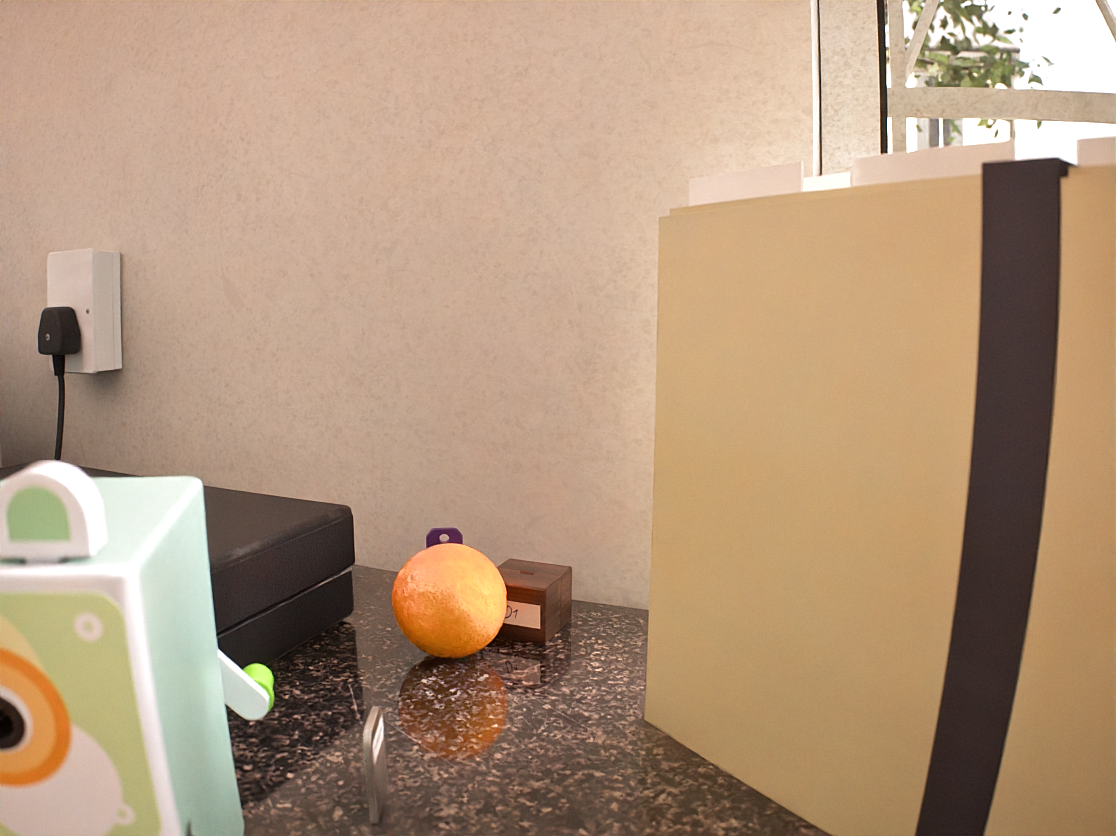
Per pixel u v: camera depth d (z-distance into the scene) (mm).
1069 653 189
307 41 562
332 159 564
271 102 579
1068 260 186
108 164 653
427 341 550
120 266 657
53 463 158
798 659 273
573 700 370
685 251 313
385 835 260
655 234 486
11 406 744
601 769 309
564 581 458
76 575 147
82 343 638
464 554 406
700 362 309
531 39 501
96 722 151
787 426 274
